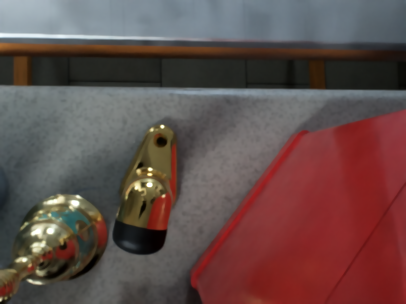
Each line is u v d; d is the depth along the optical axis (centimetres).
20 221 23.6
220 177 25.9
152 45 27.3
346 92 28.3
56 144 24.3
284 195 19.9
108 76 113.8
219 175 25.9
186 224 25.3
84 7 25.3
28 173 23.9
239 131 26.4
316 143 21.3
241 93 26.8
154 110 25.5
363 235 11.5
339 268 11.4
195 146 25.8
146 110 25.4
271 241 17.1
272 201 20.8
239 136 26.4
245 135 26.4
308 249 13.7
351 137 17.6
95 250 23.7
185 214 25.4
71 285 23.8
